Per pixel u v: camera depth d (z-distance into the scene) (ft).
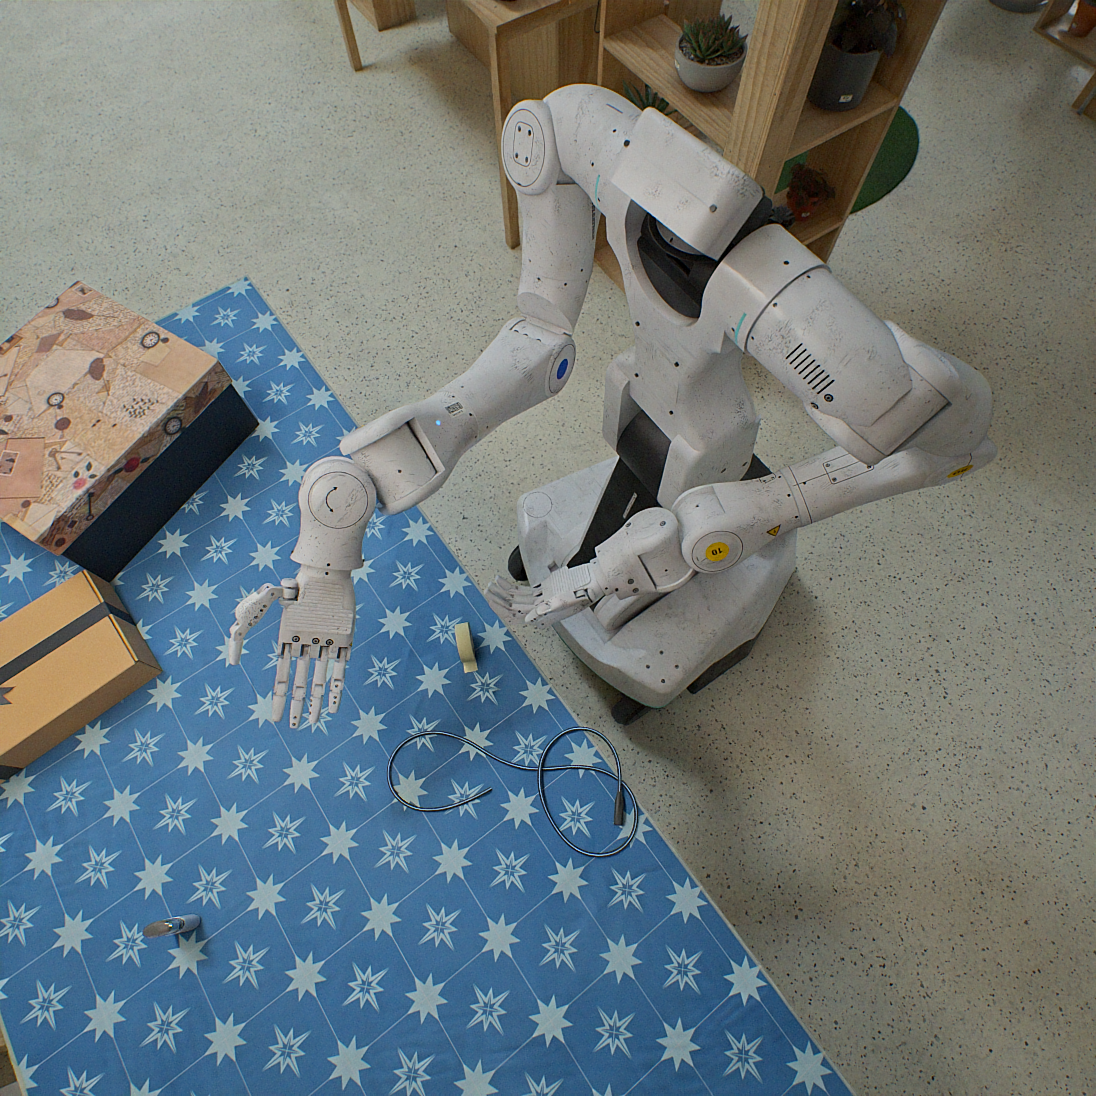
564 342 3.005
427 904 2.833
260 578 3.445
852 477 2.710
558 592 3.040
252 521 3.579
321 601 2.468
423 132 8.657
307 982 2.723
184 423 3.340
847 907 5.026
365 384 7.038
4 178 8.389
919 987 4.816
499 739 3.105
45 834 2.961
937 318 7.315
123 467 3.154
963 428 2.222
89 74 9.225
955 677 5.719
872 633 5.884
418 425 2.454
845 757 5.464
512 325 3.054
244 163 8.454
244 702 3.187
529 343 2.965
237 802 3.006
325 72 9.186
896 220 7.924
